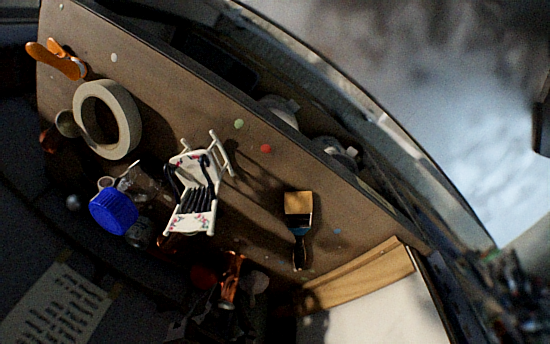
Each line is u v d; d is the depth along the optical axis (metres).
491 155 0.150
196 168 0.191
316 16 0.132
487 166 0.157
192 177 0.198
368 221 0.245
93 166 0.280
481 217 0.192
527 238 1.199
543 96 0.098
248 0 0.134
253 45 0.940
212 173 0.190
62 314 0.213
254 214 0.271
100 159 0.278
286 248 0.300
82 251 0.315
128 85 0.205
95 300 0.267
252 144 0.217
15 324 0.150
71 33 0.179
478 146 0.150
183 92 0.199
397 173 1.042
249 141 0.216
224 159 0.226
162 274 0.391
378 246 0.265
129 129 0.207
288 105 0.462
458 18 0.104
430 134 0.158
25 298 0.187
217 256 0.349
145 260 0.391
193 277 0.324
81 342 0.201
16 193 0.283
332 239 0.274
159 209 0.308
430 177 1.111
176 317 0.335
